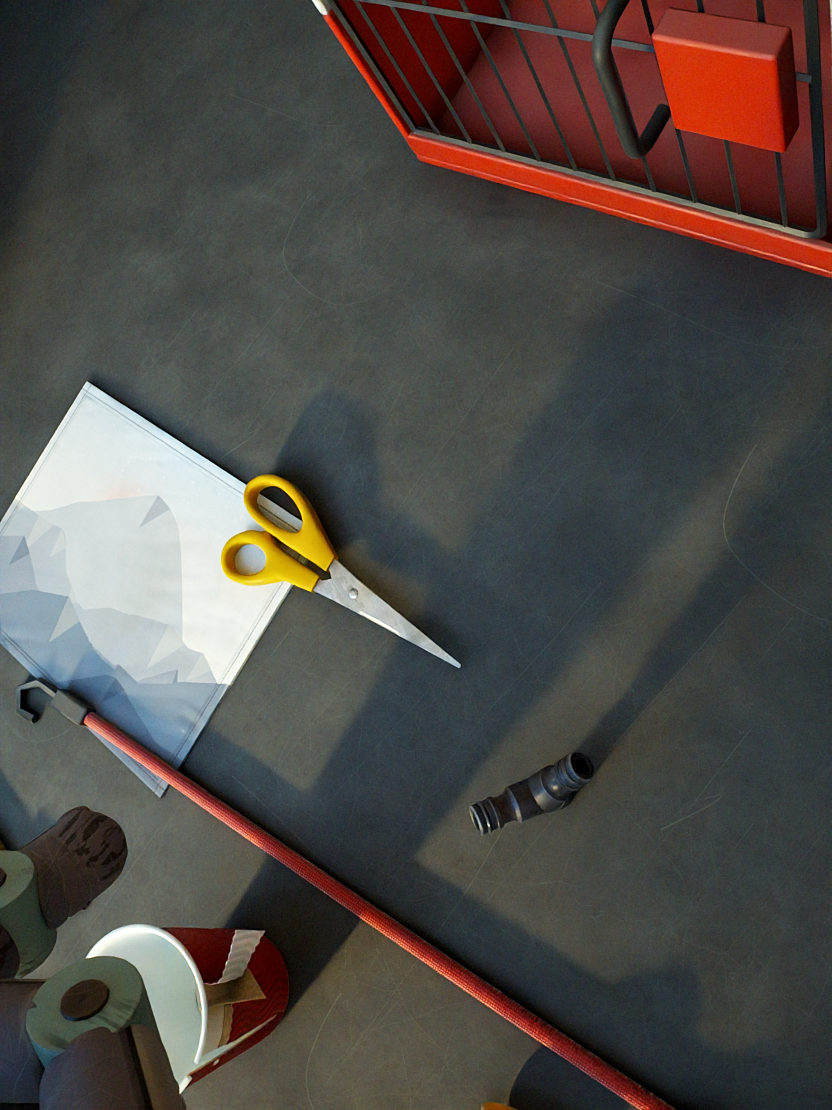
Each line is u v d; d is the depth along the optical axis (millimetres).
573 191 575
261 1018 504
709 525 505
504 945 492
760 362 517
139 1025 115
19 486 735
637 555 517
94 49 848
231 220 715
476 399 585
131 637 645
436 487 580
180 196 746
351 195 672
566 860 490
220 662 609
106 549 676
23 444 746
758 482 500
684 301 545
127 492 682
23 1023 114
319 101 710
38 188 827
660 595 506
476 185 628
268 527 606
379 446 606
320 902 541
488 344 592
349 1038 513
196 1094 541
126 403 710
